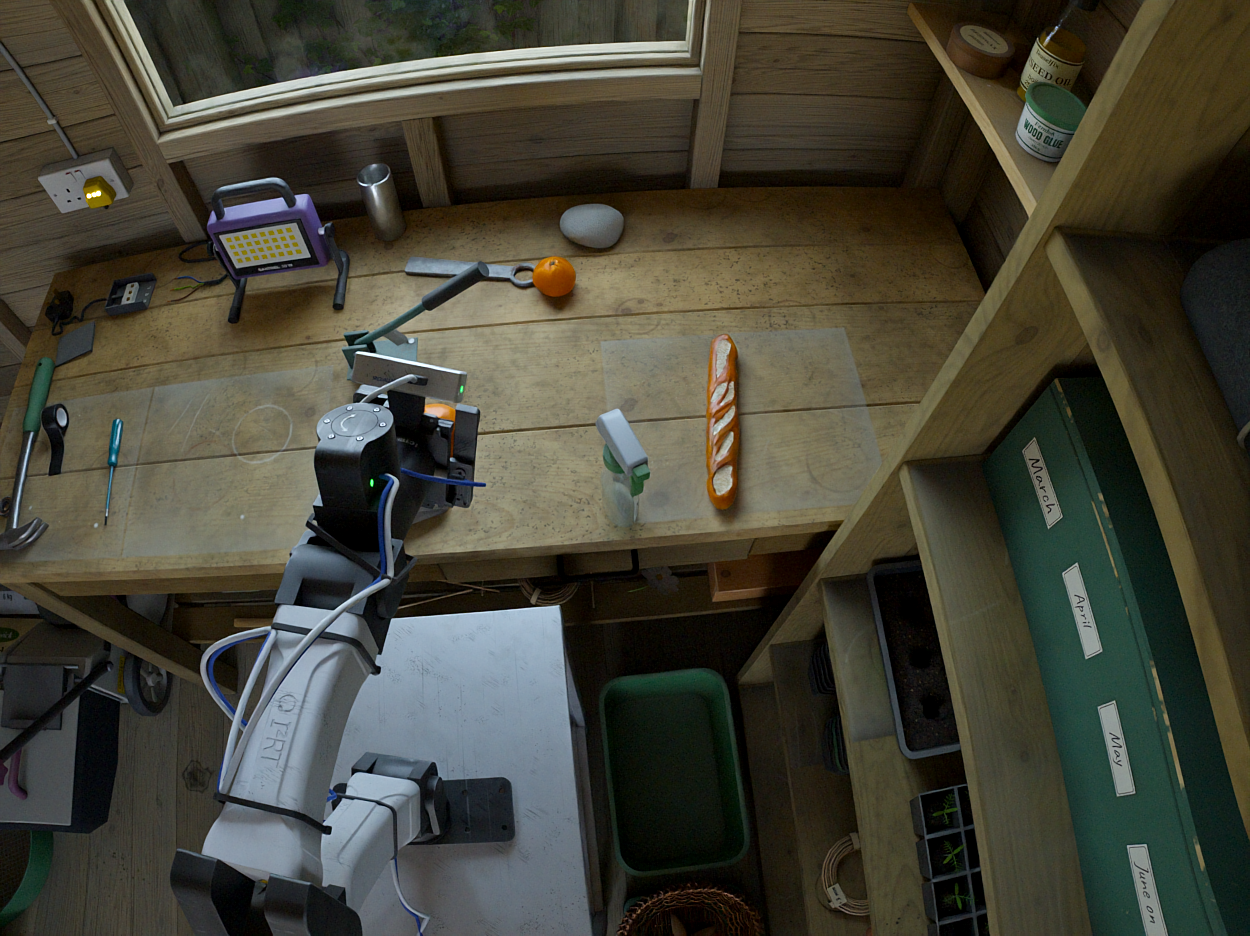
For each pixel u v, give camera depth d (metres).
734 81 1.045
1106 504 0.484
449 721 0.815
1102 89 0.323
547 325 1.048
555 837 0.760
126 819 1.466
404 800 0.610
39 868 1.360
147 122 0.904
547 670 0.844
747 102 1.082
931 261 1.121
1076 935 0.476
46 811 1.207
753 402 0.996
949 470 0.662
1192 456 0.330
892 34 0.972
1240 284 0.311
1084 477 0.506
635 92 1.003
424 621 0.866
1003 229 1.091
